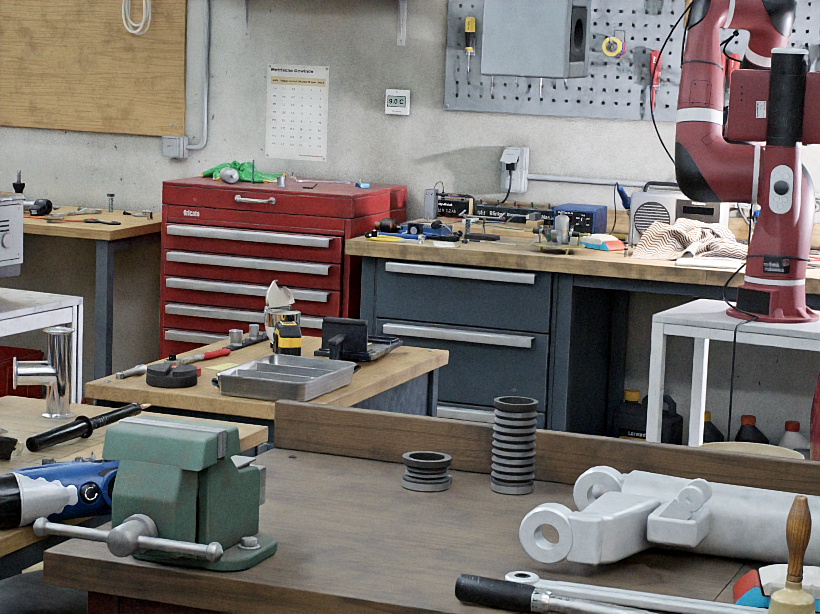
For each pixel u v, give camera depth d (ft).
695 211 17.782
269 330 13.127
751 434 18.217
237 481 7.468
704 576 7.528
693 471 8.708
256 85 20.328
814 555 7.568
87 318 21.388
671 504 7.500
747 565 7.706
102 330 19.388
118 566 7.423
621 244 17.690
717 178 14.849
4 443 9.241
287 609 7.185
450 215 19.393
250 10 20.247
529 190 19.399
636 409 18.517
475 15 19.336
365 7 19.791
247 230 18.839
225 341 13.215
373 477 8.927
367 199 18.832
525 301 17.246
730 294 16.658
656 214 17.903
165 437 7.091
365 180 20.016
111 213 20.721
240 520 7.524
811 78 14.640
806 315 14.648
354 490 8.671
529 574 7.225
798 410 18.699
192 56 20.552
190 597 7.326
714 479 8.678
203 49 20.441
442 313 17.541
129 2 20.585
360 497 8.549
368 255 17.618
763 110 14.722
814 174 18.377
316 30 20.012
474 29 19.294
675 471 8.737
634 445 8.791
